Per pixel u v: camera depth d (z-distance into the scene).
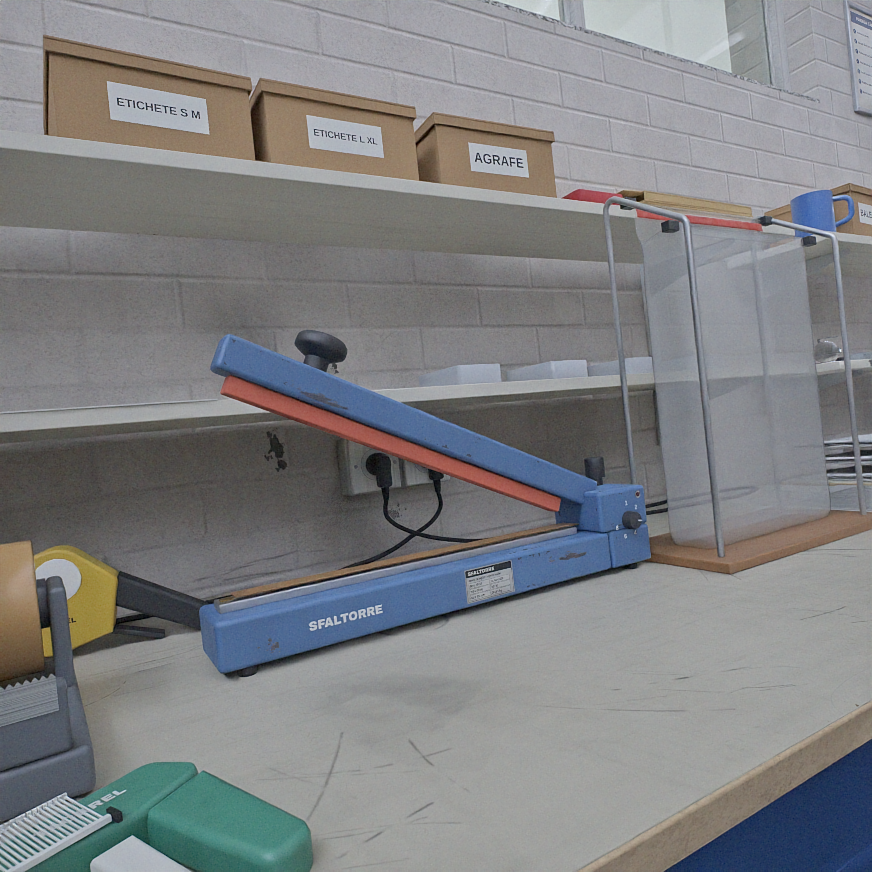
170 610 0.677
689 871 0.814
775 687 0.414
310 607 0.561
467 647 0.552
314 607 0.563
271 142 0.744
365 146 0.804
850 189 1.364
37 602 0.447
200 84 0.708
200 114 0.706
